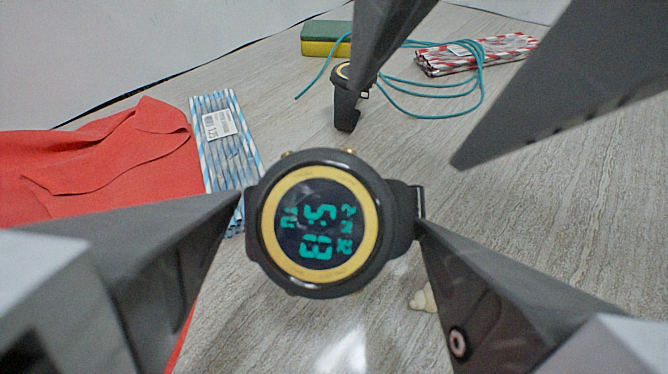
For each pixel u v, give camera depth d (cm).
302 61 38.9
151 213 5.9
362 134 28.4
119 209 5.8
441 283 7.6
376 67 7.5
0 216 18.0
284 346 16.0
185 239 5.4
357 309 17.3
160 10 31.5
